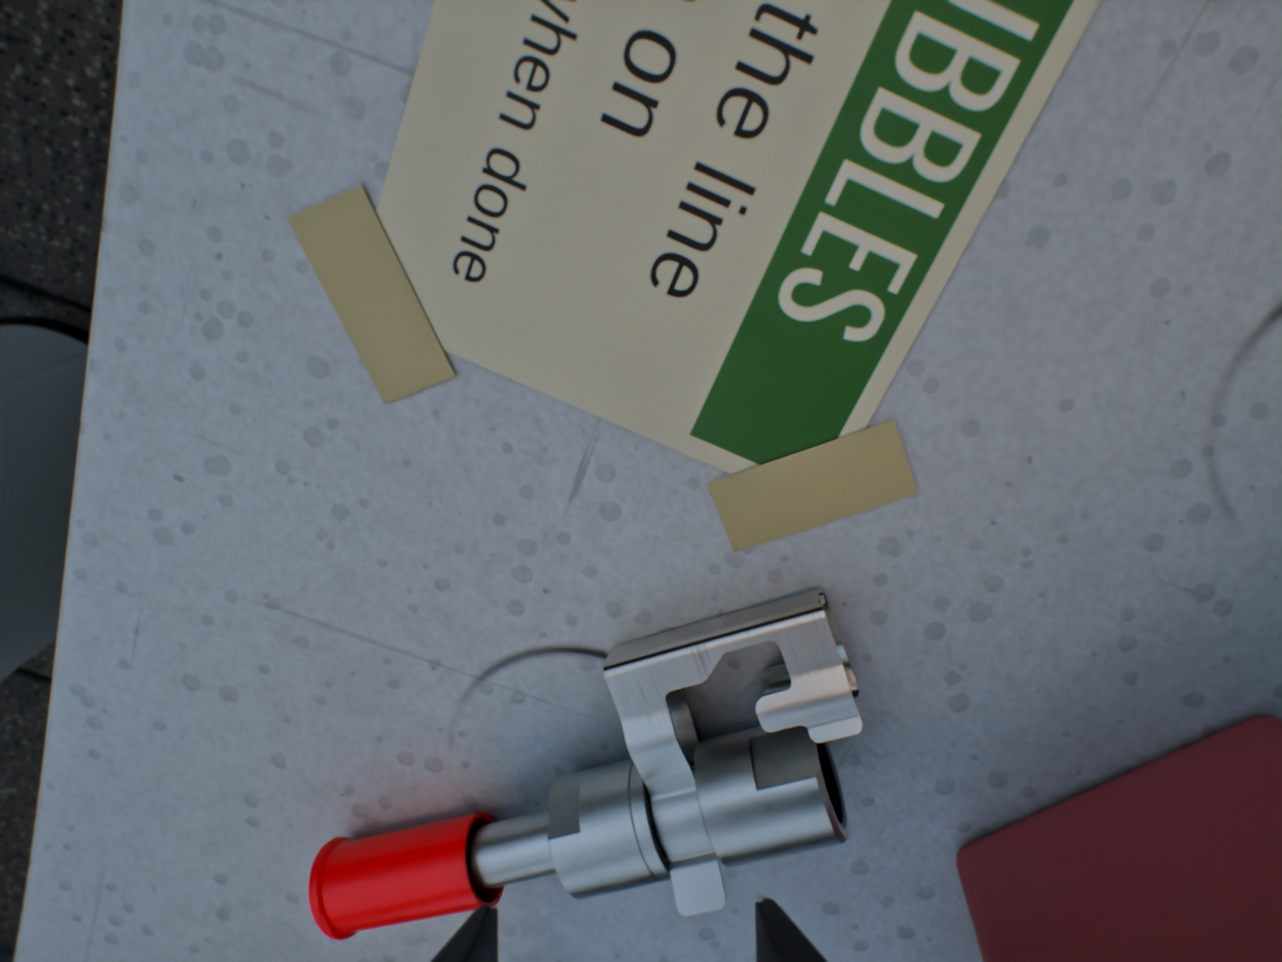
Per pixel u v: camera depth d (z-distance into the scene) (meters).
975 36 0.158
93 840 0.252
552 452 0.196
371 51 0.169
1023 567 0.195
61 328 0.987
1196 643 0.198
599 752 0.225
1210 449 0.182
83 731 0.238
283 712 0.229
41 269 0.975
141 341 0.195
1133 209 0.167
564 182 0.174
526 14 0.164
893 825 0.224
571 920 0.246
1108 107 0.161
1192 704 0.204
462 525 0.205
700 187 0.172
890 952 0.240
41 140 0.924
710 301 0.180
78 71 0.895
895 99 0.163
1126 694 0.204
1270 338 0.173
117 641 0.226
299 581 0.214
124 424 0.203
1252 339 0.173
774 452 0.190
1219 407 0.179
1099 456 0.185
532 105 0.169
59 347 0.958
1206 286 0.170
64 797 0.247
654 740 0.199
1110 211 0.167
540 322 0.185
